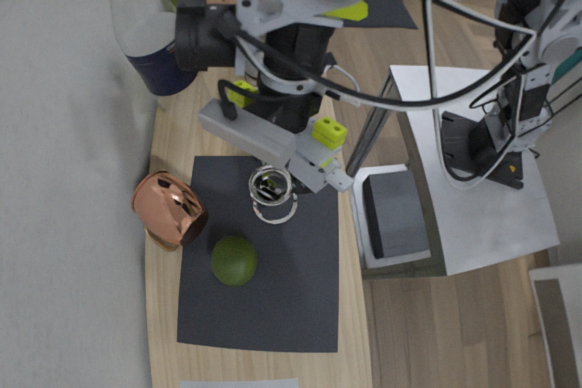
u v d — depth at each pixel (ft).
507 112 1.186
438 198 1.555
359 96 0.595
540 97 0.850
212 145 1.529
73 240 0.864
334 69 4.944
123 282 1.169
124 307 1.135
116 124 1.230
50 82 0.754
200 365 1.168
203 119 0.785
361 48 5.134
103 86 1.104
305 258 1.324
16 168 0.617
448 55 5.139
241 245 1.173
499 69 0.570
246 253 1.163
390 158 4.357
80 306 0.837
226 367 1.168
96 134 1.059
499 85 0.828
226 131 0.766
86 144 0.986
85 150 0.979
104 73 1.105
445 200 1.551
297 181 1.054
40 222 0.706
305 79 0.779
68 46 0.829
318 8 0.531
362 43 5.183
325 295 1.267
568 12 0.454
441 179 1.593
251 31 0.580
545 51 0.594
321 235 1.358
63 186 0.836
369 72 4.926
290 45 0.693
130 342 1.116
